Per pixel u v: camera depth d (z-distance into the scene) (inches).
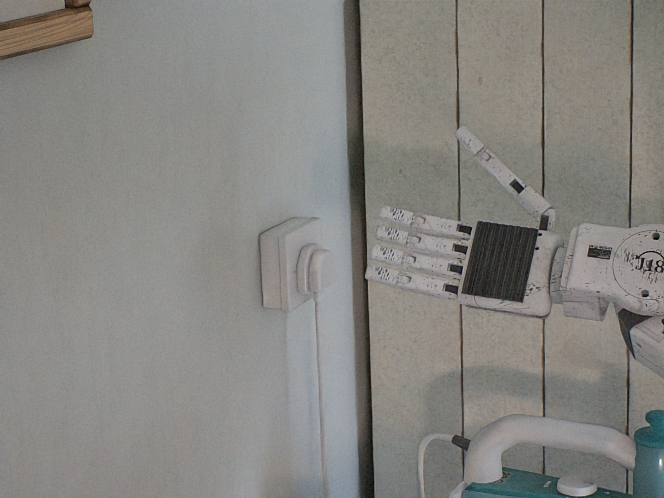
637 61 71.51
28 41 54.67
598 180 73.60
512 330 77.22
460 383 79.09
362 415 83.02
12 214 56.05
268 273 71.88
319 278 71.88
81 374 60.53
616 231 58.51
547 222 61.43
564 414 77.13
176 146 65.09
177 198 65.48
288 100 73.15
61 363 59.34
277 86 72.13
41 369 58.28
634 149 72.53
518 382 77.75
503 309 60.79
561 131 73.78
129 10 61.34
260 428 73.37
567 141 73.77
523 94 74.12
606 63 72.12
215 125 67.65
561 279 58.59
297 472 77.02
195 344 67.69
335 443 80.46
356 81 79.18
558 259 59.90
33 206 57.07
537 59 73.43
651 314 57.55
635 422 75.69
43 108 57.11
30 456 58.13
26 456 57.92
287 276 71.46
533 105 74.04
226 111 68.36
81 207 59.64
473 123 75.50
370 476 84.53
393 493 82.21
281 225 72.91
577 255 58.50
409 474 81.55
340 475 81.28
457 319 78.31
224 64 67.89
